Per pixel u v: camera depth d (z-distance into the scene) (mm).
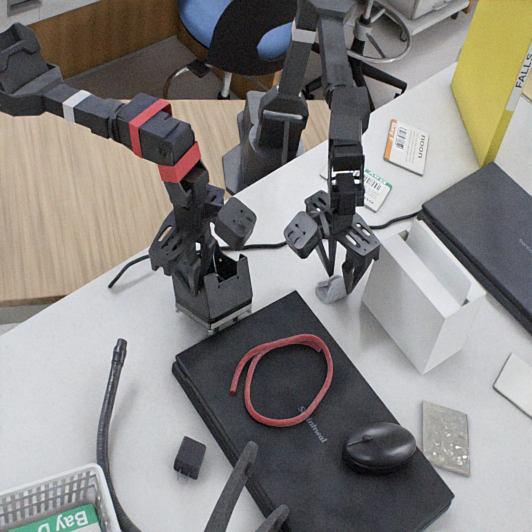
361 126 1279
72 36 3065
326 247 1483
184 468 1123
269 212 1507
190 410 1198
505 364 1397
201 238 1203
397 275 1334
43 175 1624
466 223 1570
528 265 1534
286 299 1338
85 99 1191
